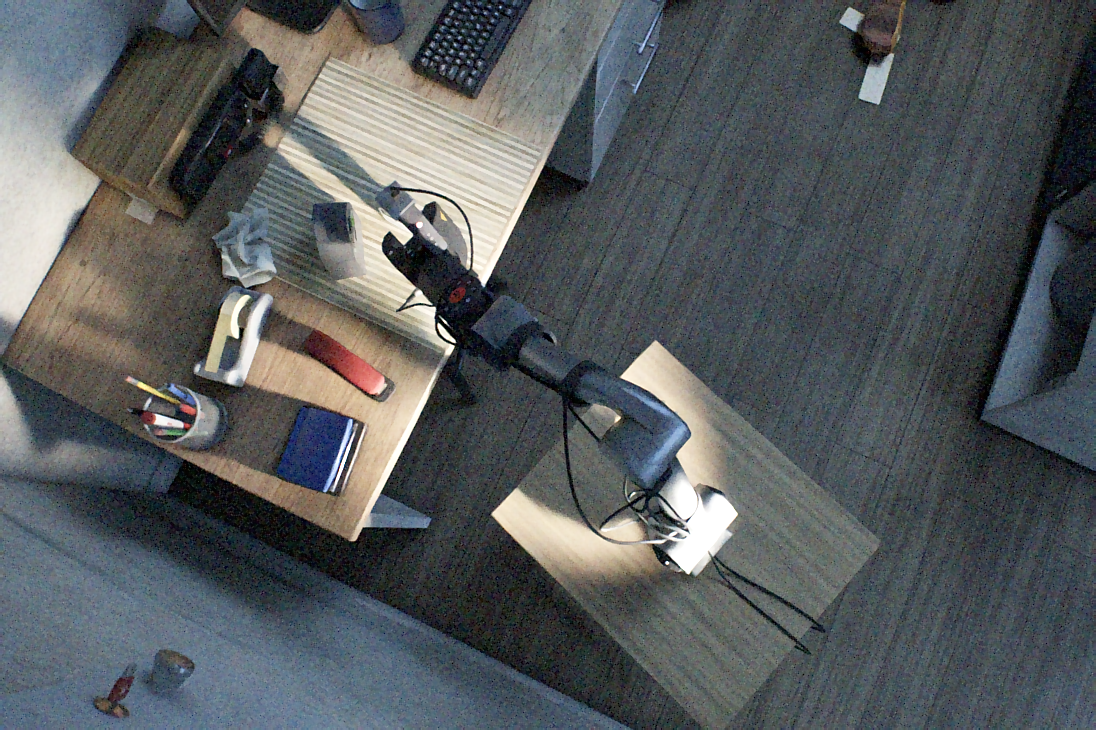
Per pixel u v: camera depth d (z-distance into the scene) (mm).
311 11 1338
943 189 2038
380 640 1527
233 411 1207
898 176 2049
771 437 1915
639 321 1985
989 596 1823
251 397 1211
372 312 1234
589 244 2032
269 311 1239
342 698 1105
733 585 1168
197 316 1241
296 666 1146
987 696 1776
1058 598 1817
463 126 1297
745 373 1950
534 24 1335
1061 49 2119
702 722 1129
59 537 1182
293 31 1344
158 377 1221
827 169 2058
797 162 2064
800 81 2113
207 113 1208
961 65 2113
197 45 1207
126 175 1164
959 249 2003
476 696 1456
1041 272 1874
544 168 2079
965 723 1765
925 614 1820
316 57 1332
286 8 1340
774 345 1963
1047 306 1856
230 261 1244
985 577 1833
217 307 1191
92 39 1148
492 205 1267
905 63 2117
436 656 1614
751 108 2100
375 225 1264
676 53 2140
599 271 2015
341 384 1212
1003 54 2118
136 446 1728
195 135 1200
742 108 2101
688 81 2121
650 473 757
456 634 1836
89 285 1256
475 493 1903
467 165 1282
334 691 1117
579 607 1842
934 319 1967
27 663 739
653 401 763
